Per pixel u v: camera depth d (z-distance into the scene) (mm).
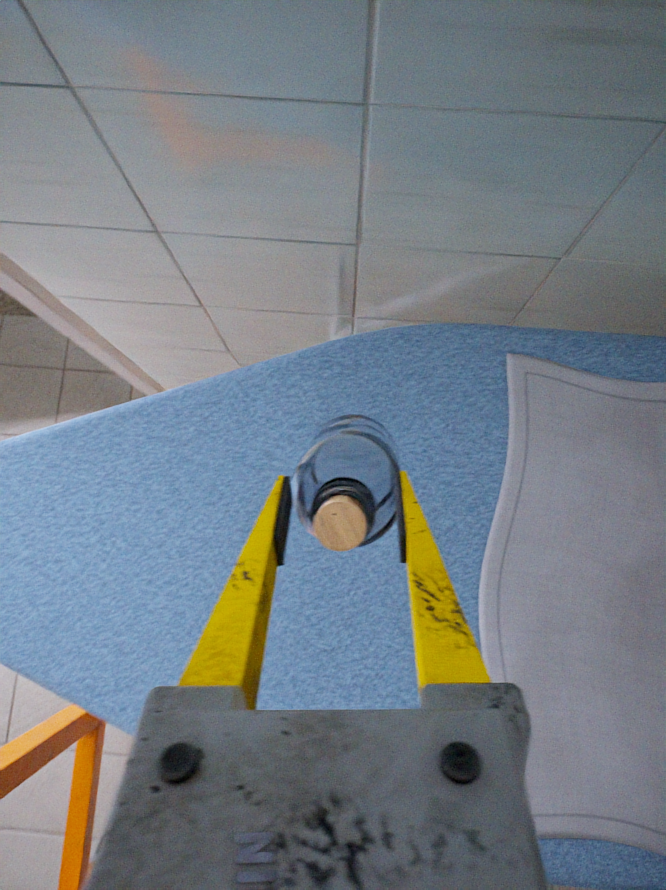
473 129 324
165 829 88
